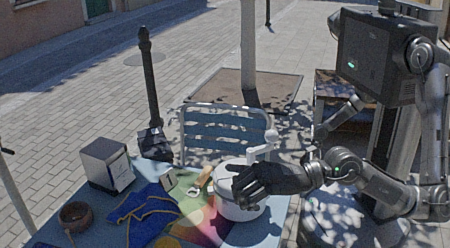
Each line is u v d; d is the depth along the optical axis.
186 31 6.240
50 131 2.960
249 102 3.283
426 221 0.754
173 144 2.680
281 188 0.645
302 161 1.737
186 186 1.069
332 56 4.579
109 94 3.673
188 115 1.520
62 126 3.039
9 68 4.992
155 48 5.273
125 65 4.578
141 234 0.872
